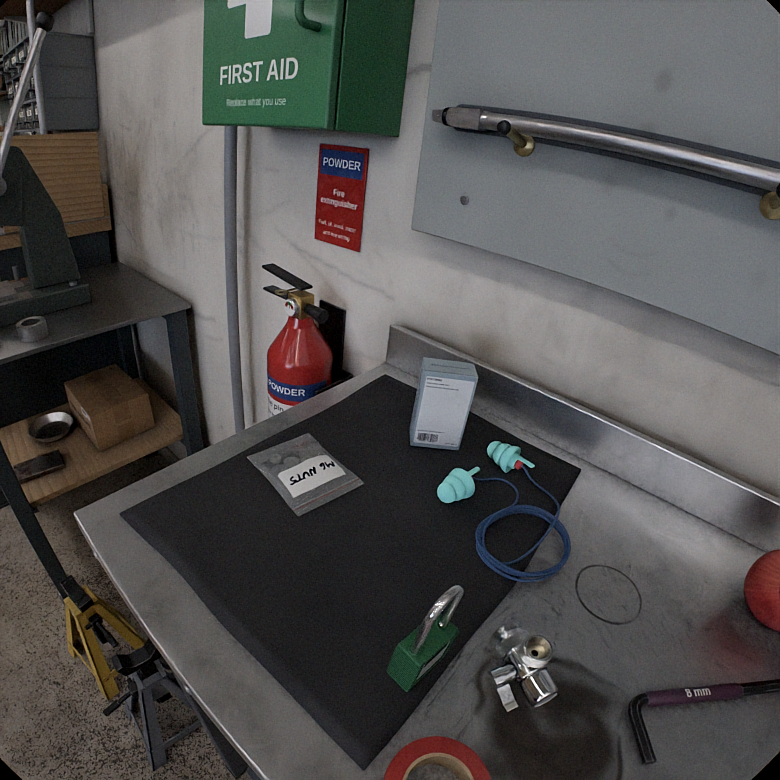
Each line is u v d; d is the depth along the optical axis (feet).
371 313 2.229
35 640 3.063
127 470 5.038
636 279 1.290
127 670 2.207
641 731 0.760
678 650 0.957
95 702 2.773
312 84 1.439
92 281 3.647
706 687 0.834
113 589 3.660
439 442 1.587
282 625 0.947
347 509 1.306
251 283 2.824
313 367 2.213
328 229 2.208
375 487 1.403
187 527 1.160
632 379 1.506
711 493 1.343
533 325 1.695
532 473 1.534
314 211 2.245
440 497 1.318
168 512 1.195
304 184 2.225
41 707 2.642
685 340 1.340
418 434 1.570
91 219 3.904
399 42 1.534
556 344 1.659
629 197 1.217
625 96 1.110
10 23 4.493
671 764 0.721
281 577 1.070
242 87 1.671
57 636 3.143
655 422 1.495
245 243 2.727
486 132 1.430
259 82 1.599
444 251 1.840
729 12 0.862
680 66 0.986
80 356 4.408
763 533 1.250
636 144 1.067
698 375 1.344
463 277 1.825
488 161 1.467
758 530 1.260
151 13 2.625
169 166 3.066
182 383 3.651
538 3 1.147
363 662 0.901
